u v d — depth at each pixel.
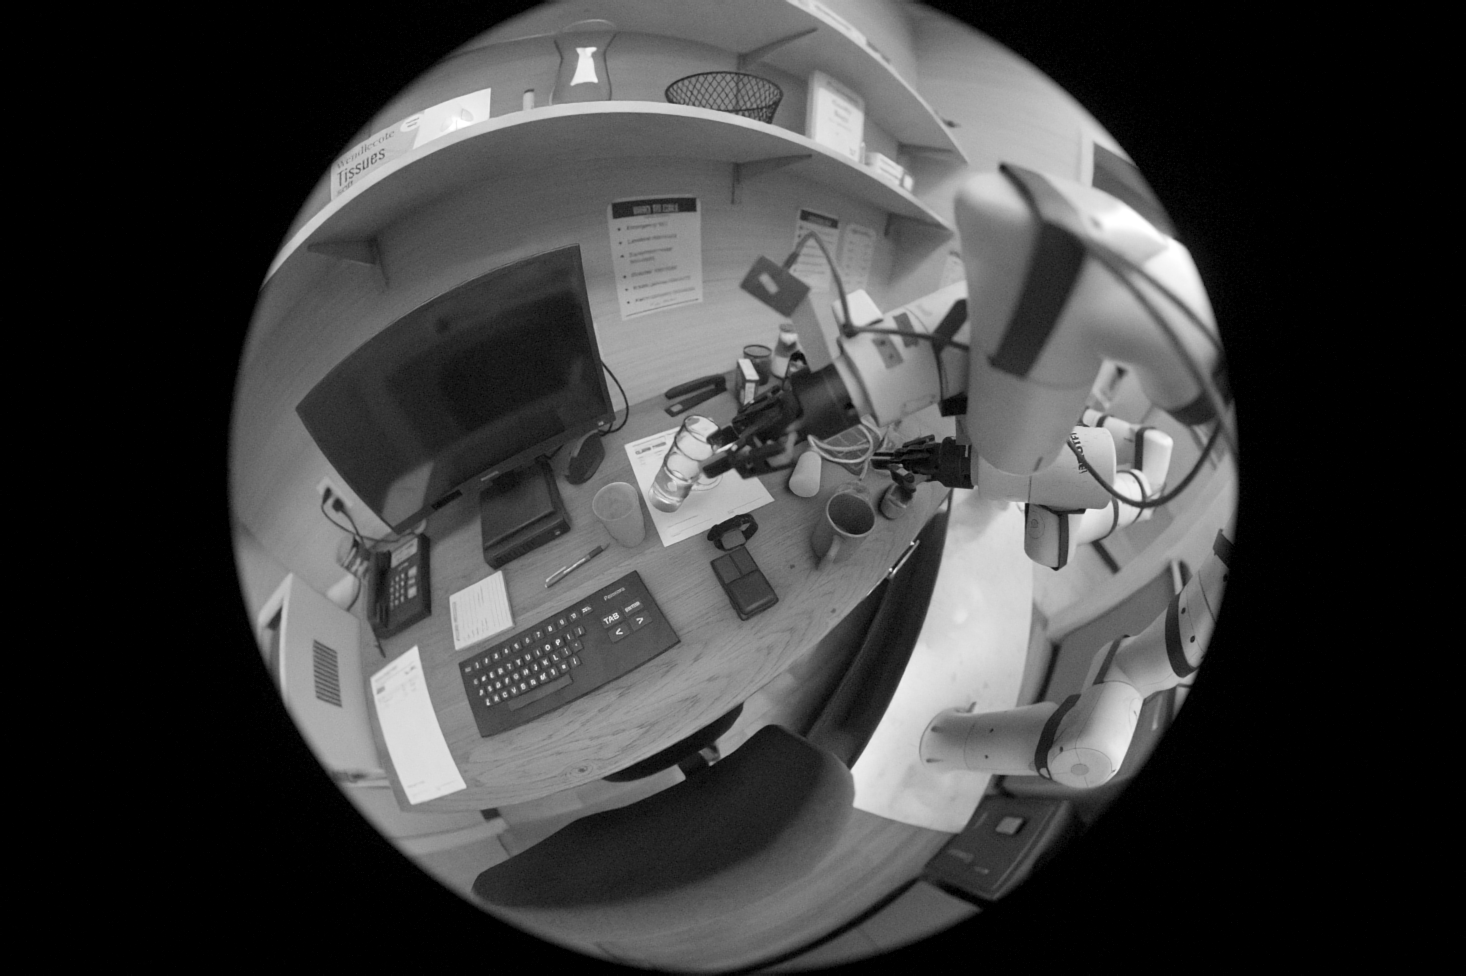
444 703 0.209
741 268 0.649
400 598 0.277
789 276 0.177
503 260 0.327
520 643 0.304
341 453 0.151
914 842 0.303
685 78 0.150
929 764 0.280
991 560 0.604
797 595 0.412
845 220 0.691
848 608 0.395
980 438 0.178
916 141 0.428
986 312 0.098
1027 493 0.226
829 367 0.236
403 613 0.261
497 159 0.142
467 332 0.238
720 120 0.193
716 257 0.590
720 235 0.552
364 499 0.205
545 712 0.247
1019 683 0.352
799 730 0.748
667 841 0.110
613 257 0.459
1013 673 0.376
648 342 0.649
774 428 0.265
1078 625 0.624
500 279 0.228
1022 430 0.126
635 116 0.154
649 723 0.275
